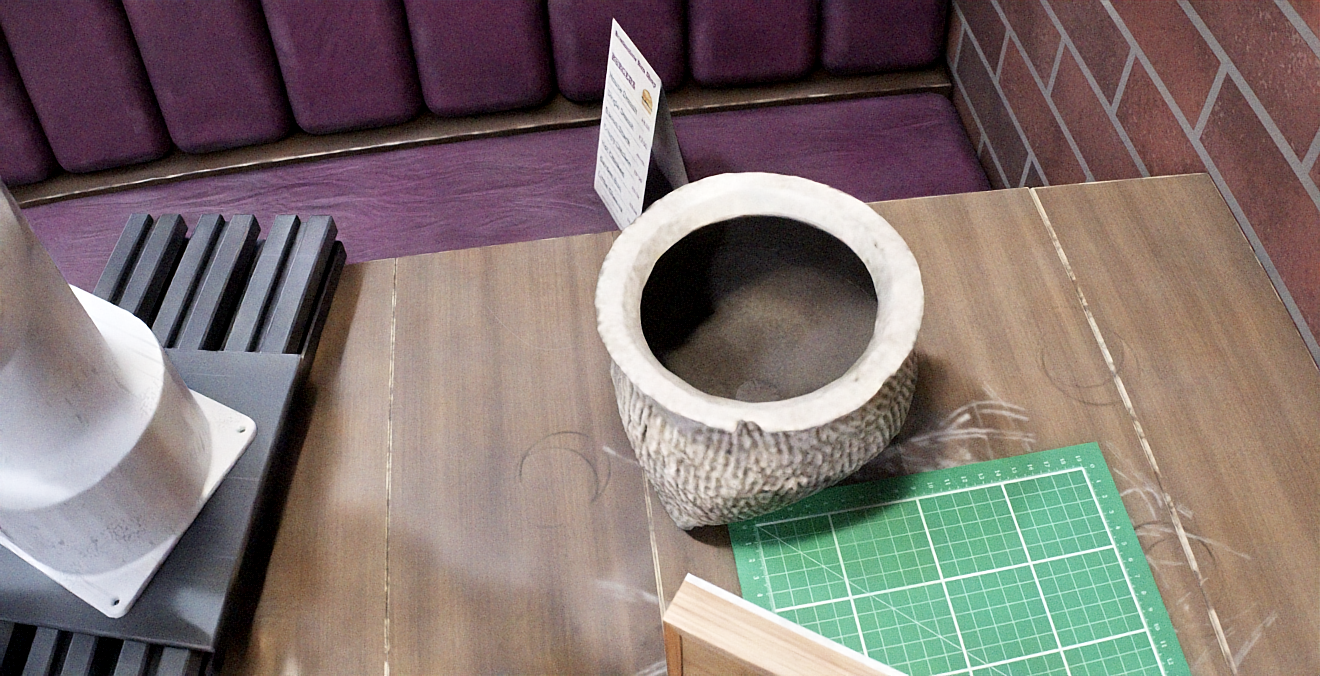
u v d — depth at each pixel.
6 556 0.522
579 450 0.610
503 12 1.128
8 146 1.142
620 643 0.540
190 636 0.496
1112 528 0.565
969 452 0.601
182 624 0.500
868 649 0.530
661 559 0.568
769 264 0.602
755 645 0.431
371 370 0.647
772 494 0.506
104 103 1.128
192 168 1.204
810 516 0.577
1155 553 0.557
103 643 0.506
